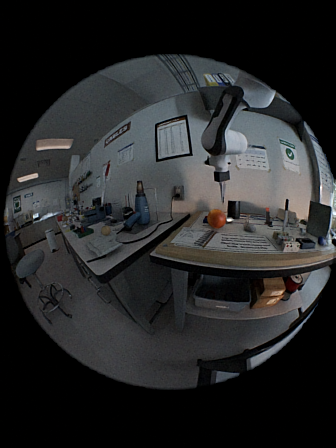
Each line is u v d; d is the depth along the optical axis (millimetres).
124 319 576
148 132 768
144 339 412
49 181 2138
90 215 665
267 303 342
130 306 312
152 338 430
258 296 394
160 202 923
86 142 1537
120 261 242
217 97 300
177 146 711
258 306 376
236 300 528
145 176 917
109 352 199
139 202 528
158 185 886
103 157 1132
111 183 1157
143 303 472
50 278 661
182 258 237
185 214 779
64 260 1236
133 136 846
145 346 346
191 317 626
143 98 780
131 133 844
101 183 1266
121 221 652
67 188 3301
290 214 300
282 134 252
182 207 849
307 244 104
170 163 785
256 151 462
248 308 419
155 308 742
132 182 1002
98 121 1010
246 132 438
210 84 195
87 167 1409
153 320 495
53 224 2460
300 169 271
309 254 82
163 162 806
